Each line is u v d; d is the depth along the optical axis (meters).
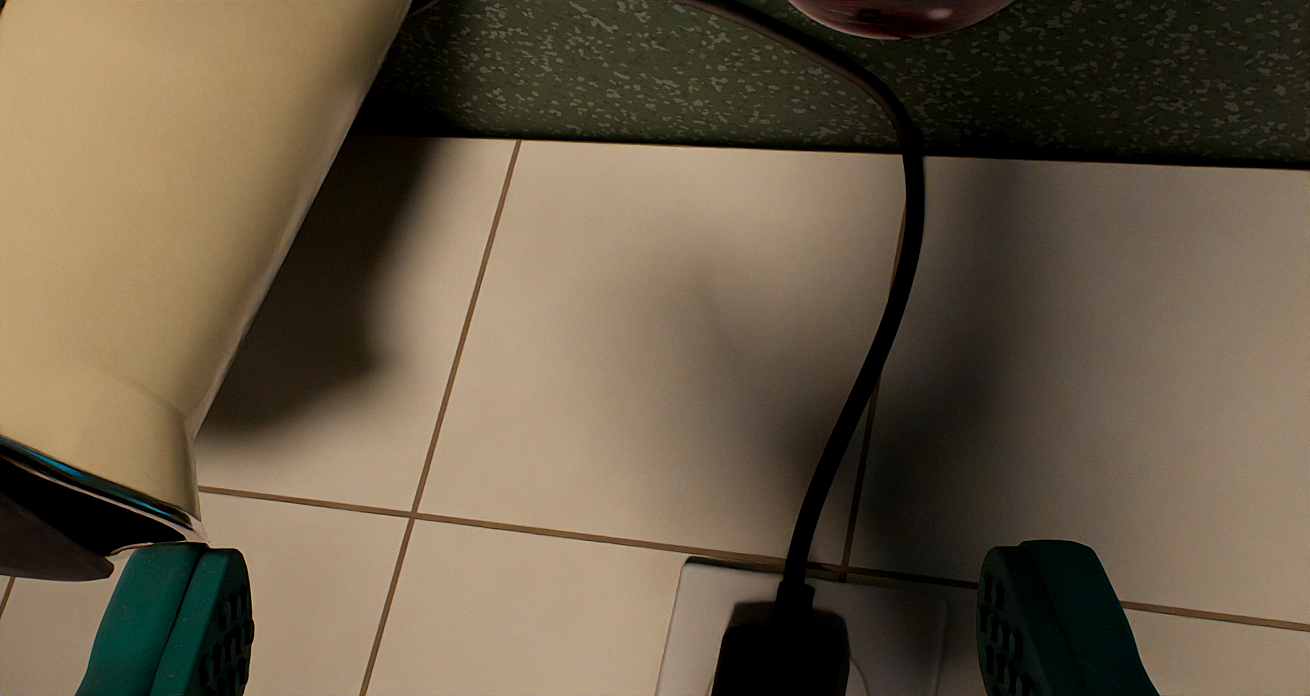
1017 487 0.502
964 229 0.545
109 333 0.355
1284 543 0.473
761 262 0.561
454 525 0.550
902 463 0.516
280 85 0.389
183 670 0.151
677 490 0.533
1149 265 0.521
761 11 0.509
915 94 0.533
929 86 0.527
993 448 0.510
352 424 0.579
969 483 0.507
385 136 0.631
